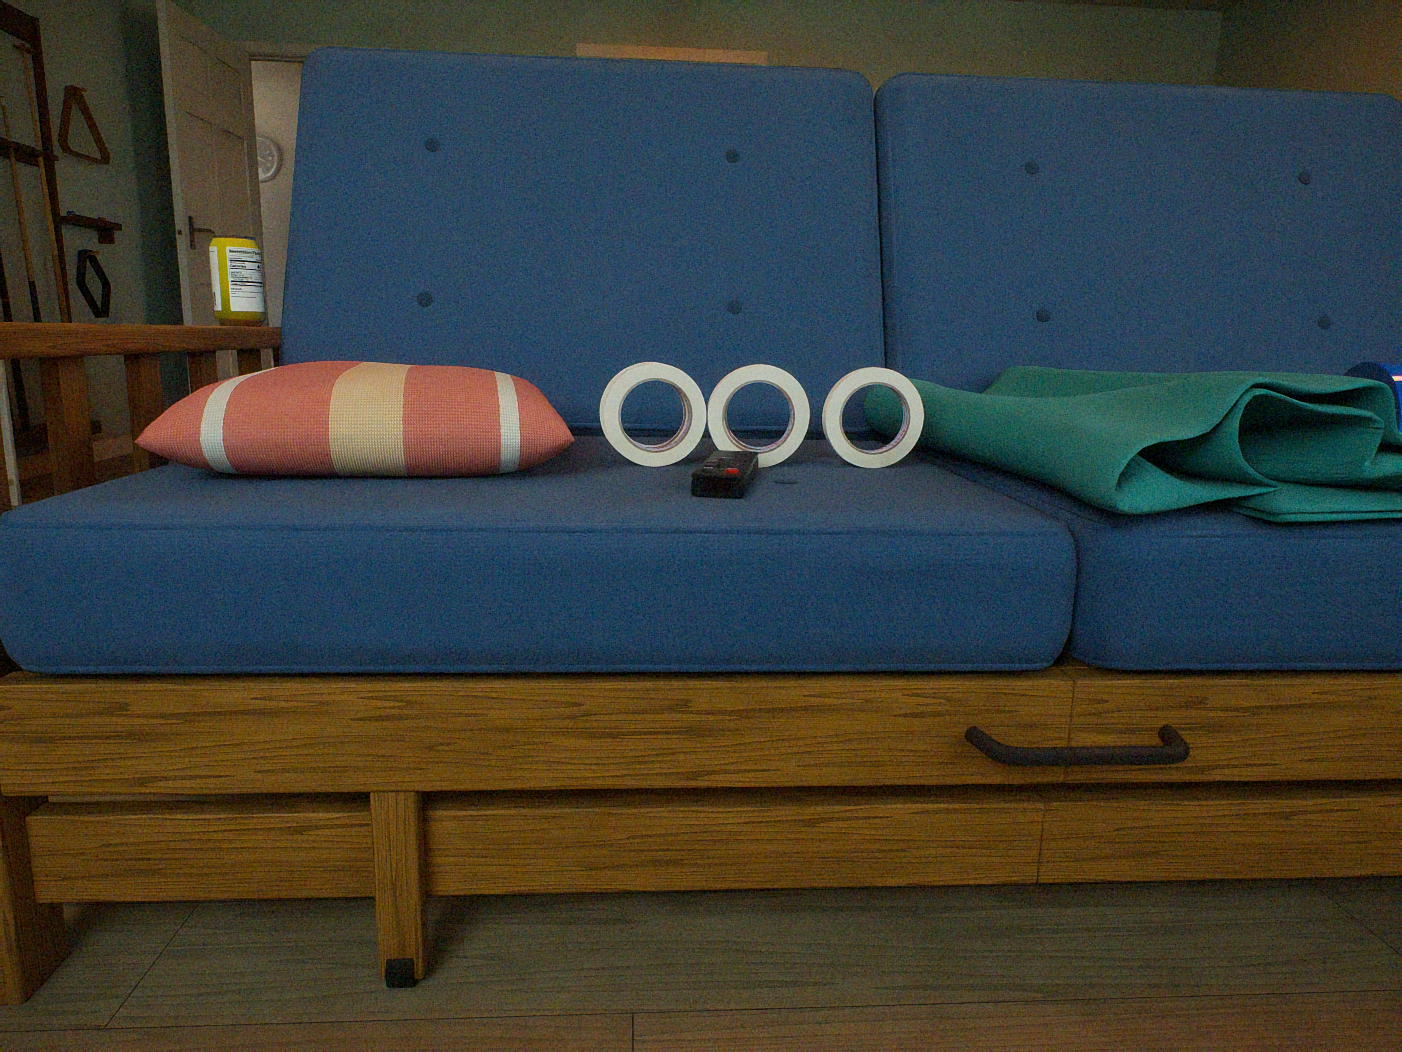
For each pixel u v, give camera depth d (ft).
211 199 14.899
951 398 3.579
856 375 3.349
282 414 2.696
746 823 2.819
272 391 2.743
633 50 16.434
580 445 3.906
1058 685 2.689
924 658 2.611
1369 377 3.127
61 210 12.225
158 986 2.762
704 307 4.563
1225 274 4.808
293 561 2.415
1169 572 2.589
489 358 4.436
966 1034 2.647
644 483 2.955
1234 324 4.759
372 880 2.771
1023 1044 2.614
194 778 2.563
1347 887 3.414
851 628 2.556
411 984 2.737
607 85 4.745
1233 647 2.659
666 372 3.270
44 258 11.879
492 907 3.178
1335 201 4.936
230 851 2.721
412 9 16.096
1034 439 2.871
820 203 4.712
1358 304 4.833
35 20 11.516
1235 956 3.013
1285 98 5.042
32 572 2.370
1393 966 2.982
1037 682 2.685
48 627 2.402
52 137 12.022
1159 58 17.129
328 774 2.588
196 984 2.774
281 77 19.789
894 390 3.387
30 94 11.432
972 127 4.856
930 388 3.910
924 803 2.859
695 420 3.320
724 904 3.225
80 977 2.792
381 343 4.410
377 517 2.466
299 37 16.062
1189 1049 2.610
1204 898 3.326
